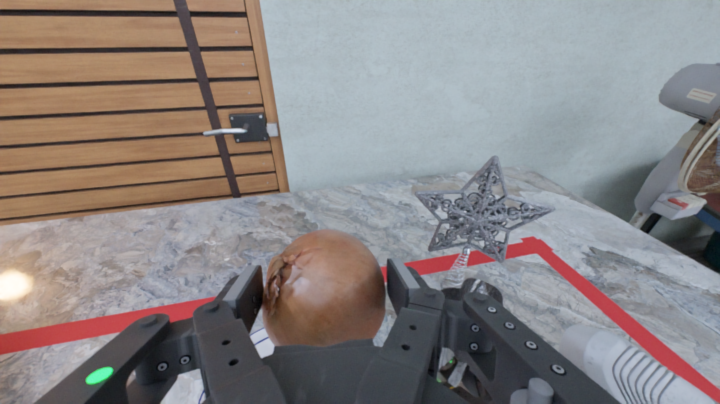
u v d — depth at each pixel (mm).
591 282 493
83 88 737
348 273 129
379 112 929
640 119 1204
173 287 484
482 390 241
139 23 690
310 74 819
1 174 816
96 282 493
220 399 54
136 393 86
